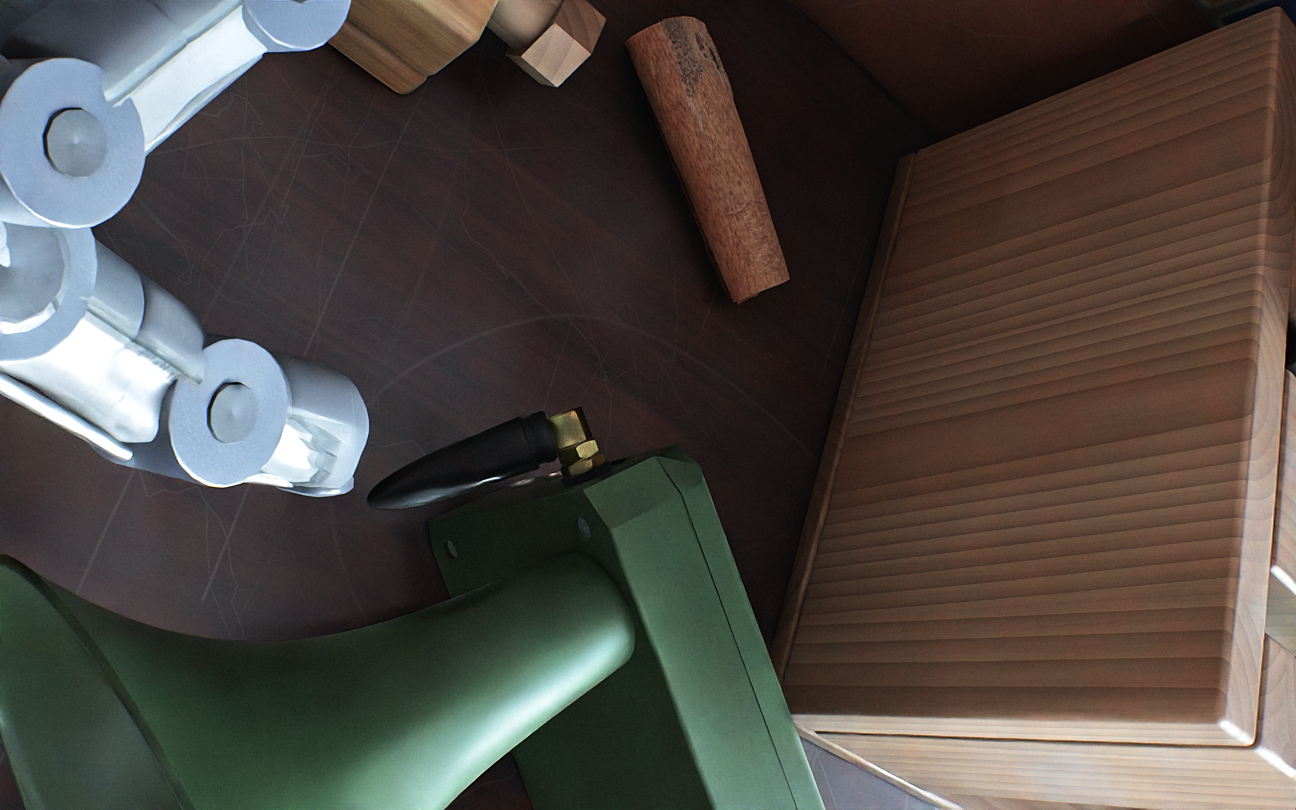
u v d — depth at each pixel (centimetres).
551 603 22.1
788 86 38.3
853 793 34.8
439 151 29.7
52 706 20.7
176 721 15.1
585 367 31.4
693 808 23.6
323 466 16.5
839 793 34.4
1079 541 27.5
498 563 25.8
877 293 38.1
